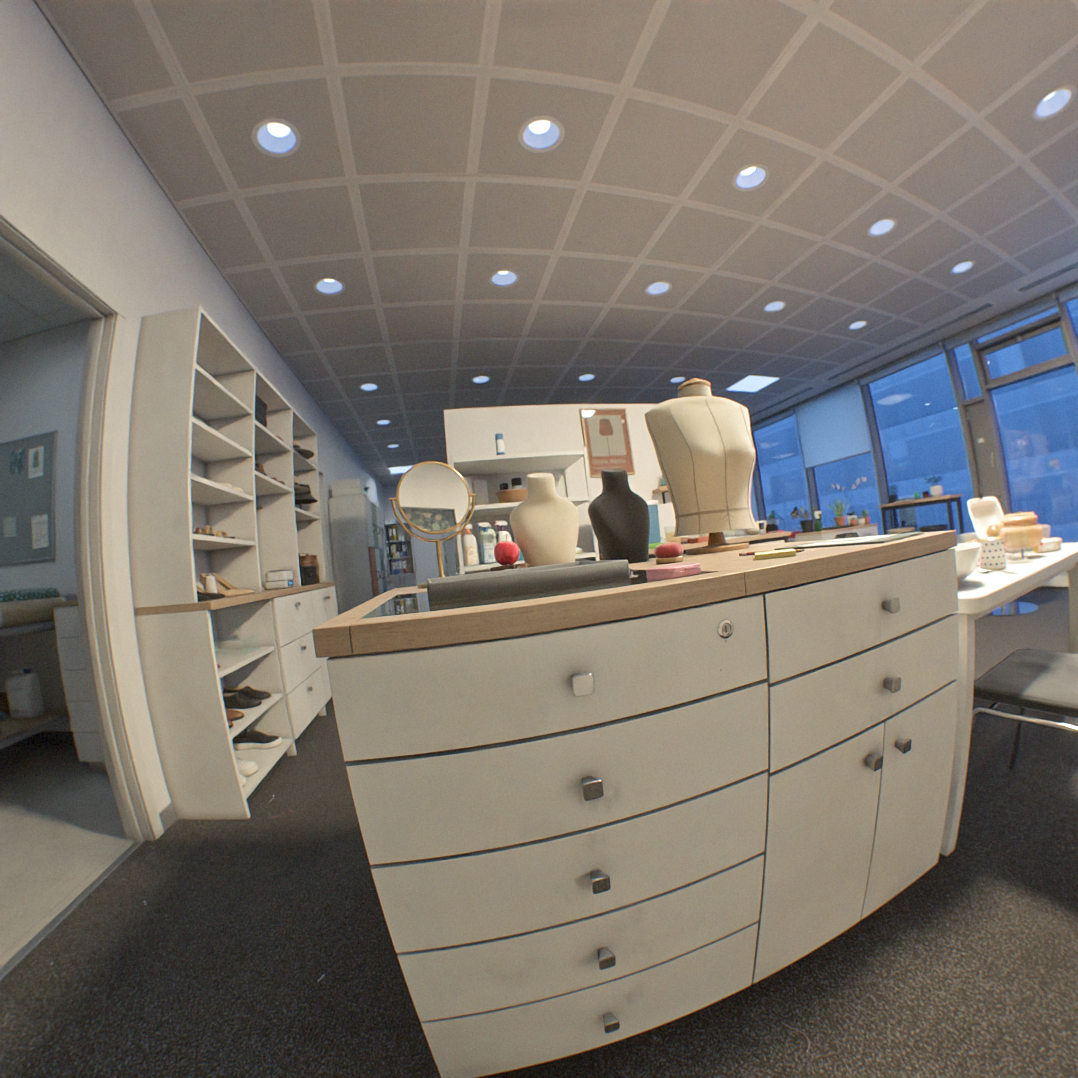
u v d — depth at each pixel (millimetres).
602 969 471
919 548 671
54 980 481
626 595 534
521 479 3187
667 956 518
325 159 1504
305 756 1994
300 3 802
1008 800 823
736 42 1065
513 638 505
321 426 4590
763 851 571
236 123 1178
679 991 519
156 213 1348
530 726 500
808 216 2090
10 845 868
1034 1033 288
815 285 2879
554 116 1468
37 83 587
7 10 418
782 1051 441
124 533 1314
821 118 1367
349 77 1131
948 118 1179
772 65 1143
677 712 541
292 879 1041
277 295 2438
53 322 1862
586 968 490
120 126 973
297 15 838
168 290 1552
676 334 3800
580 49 1140
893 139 1390
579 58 1180
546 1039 467
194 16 722
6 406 1815
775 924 564
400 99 1283
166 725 1319
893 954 552
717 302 3212
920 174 1570
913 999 442
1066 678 689
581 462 3380
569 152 1688
